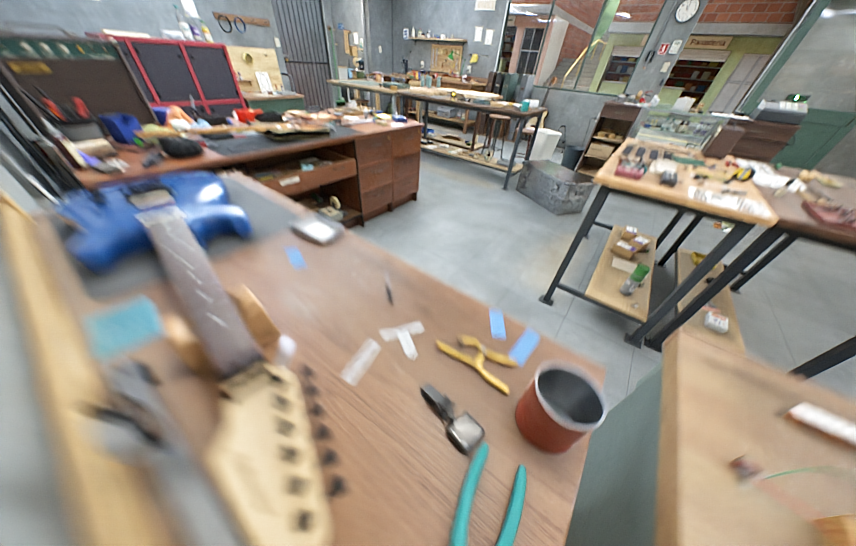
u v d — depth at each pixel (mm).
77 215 532
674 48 3863
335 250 589
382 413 328
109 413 208
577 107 4886
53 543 182
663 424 352
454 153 3805
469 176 3663
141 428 214
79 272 478
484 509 264
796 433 323
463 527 243
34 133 1395
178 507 232
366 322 438
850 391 1415
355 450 296
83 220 518
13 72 1192
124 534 202
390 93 3692
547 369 312
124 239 498
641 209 3163
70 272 481
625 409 501
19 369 274
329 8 5047
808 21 3112
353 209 2359
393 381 362
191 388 336
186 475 249
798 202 1143
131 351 370
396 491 271
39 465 215
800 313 1883
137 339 384
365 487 271
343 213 2237
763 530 251
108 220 522
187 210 571
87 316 410
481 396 354
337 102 5925
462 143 4321
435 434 314
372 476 279
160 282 477
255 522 193
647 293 1644
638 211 3110
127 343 378
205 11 3833
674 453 305
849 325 1820
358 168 2067
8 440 207
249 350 296
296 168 2028
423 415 330
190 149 1295
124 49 2121
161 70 2319
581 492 494
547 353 414
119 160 1207
